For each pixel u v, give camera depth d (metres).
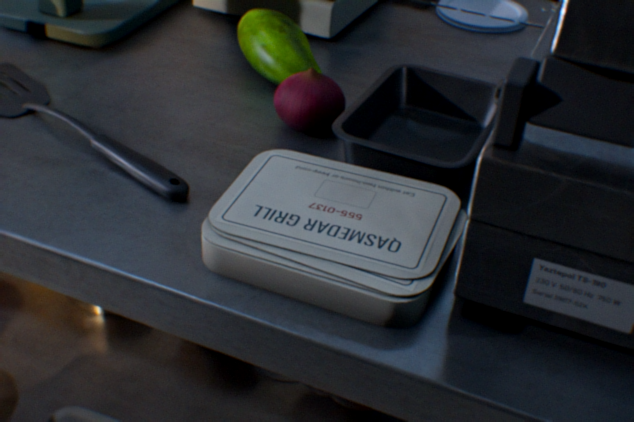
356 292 0.612
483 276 0.608
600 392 0.577
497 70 0.999
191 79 0.938
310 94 0.818
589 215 0.549
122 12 1.030
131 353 1.501
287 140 0.838
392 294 0.606
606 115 0.536
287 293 0.641
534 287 0.595
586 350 0.610
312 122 0.824
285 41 0.914
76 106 0.873
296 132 0.852
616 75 0.530
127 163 0.759
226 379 1.461
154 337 1.537
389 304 0.607
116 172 0.773
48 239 0.685
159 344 1.523
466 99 0.877
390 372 0.587
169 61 0.973
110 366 1.472
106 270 0.660
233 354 0.695
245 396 1.431
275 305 0.633
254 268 0.641
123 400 1.410
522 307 0.609
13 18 1.005
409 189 0.717
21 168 0.771
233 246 0.645
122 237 0.693
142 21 1.042
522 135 0.585
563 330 0.627
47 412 1.380
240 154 0.811
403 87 0.897
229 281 0.654
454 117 0.890
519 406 0.562
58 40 1.005
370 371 0.595
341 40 1.049
